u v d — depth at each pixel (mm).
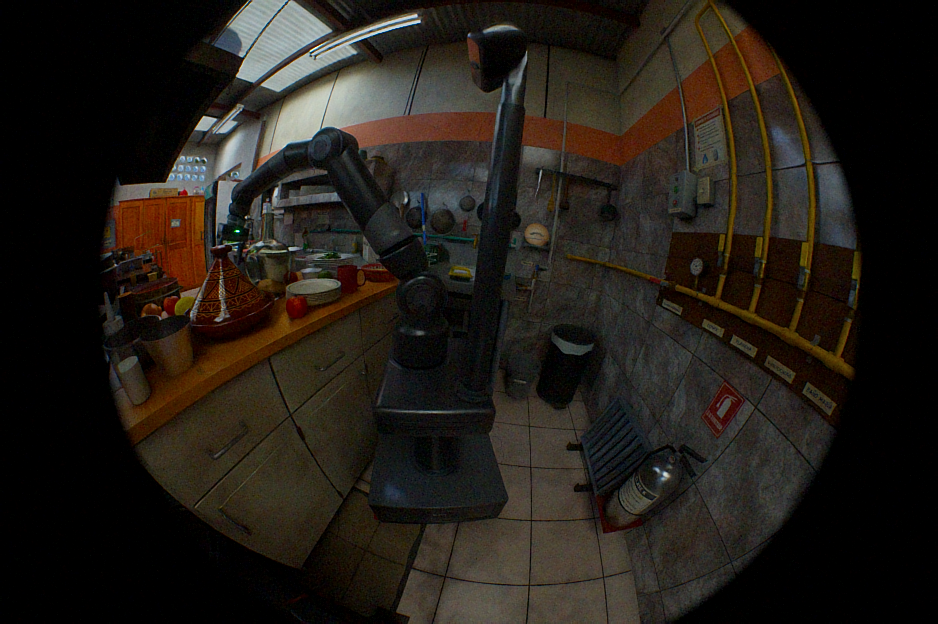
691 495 307
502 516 660
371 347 814
